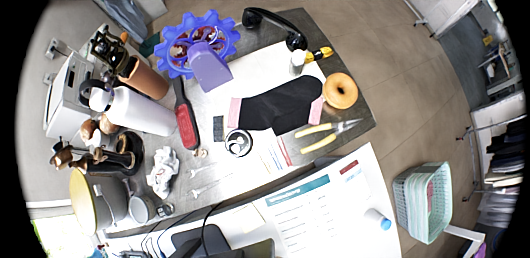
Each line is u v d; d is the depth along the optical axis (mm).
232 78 417
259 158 391
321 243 449
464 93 1329
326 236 453
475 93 1337
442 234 1012
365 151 498
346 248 441
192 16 220
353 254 436
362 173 477
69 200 377
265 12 368
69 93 349
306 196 478
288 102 402
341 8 1491
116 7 679
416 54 1403
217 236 446
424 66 1376
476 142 1193
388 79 1335
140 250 432
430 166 860
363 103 412
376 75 1340
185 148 397
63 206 371
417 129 1249
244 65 432
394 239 436
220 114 410
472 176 1109
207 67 325
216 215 470
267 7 1483
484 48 1673
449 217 682
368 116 406
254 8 377
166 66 292
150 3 1264
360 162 493
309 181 486
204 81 366
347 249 441
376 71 1348
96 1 661
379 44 1407
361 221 458
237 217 460
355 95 375
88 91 471
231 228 463
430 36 1452
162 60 278
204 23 248
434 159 1191
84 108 452
